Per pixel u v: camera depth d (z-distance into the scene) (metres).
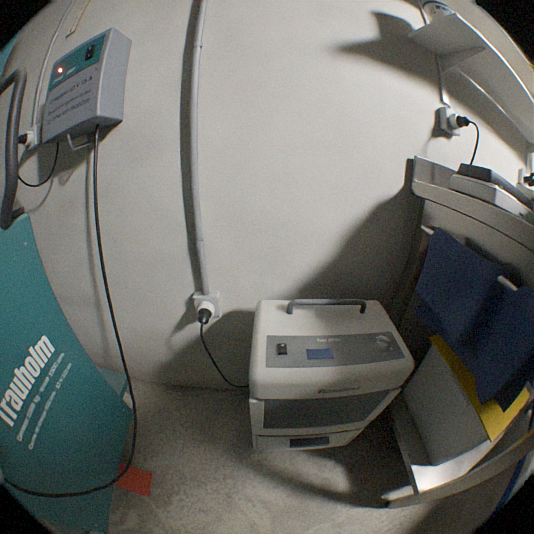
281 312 0.479
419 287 0.370
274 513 0.349
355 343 0.385
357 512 0.304
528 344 0.093
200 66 0.320
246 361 0.744
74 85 0.208
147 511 0.277
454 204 0.308
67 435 0.228
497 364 0.147
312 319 0.457
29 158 0.336
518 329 0.120
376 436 0.585
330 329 0.426
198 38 0.263
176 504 0.342
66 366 0.316
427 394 0.418
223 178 0.455
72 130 0.281
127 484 0.304
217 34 0.275
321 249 0.545
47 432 0.172
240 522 0.312
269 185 0.466
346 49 0.295
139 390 0.767
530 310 0.104
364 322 0.441
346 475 0.460
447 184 0.432
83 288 0.579
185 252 0.535
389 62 0.297
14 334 0.181
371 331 0.413
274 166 0.446
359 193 0.476
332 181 0.463
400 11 0.170
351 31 0.260
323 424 0.433
